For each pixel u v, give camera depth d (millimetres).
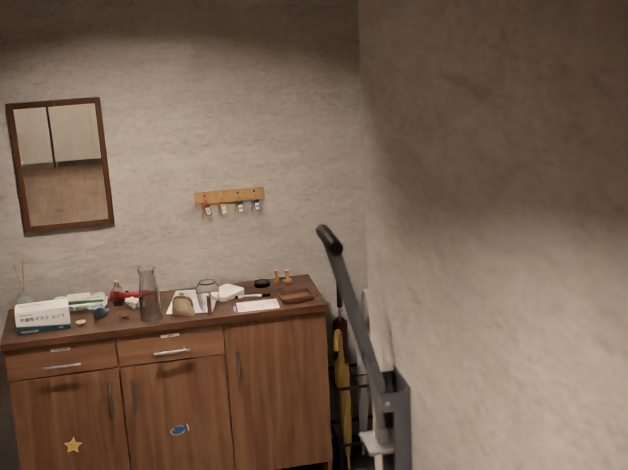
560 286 1192
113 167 3810
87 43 3660
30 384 3619
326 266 4102
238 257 4015
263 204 3971
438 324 1701
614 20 999
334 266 1921
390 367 2072
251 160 3909
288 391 3833
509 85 1279
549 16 1143
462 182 1498
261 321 3726
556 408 1245
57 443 3707
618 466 1097
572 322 1170
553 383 1245
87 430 3715
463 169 1488
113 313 3770
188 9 3695
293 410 3861
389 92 1847
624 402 1066
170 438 3792
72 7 3614
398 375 1995
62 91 3692
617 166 1023
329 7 3796
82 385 3660
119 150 3796
